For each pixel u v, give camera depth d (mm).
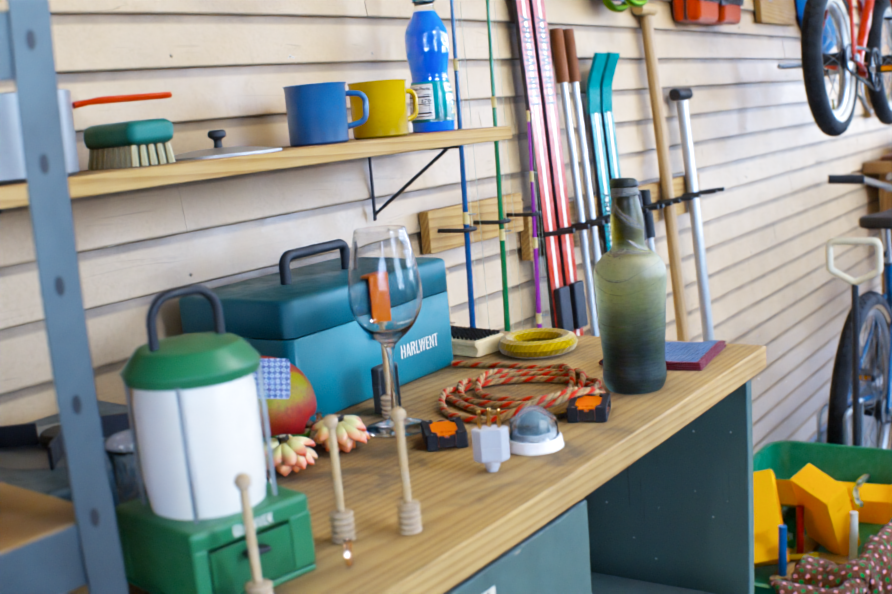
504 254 1878
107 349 1295
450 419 1189
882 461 2496
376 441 1191
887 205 4103
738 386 1391
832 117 2712
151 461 802
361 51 1666
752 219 3083
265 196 1510
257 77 1495
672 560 1586
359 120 1435
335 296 1309
